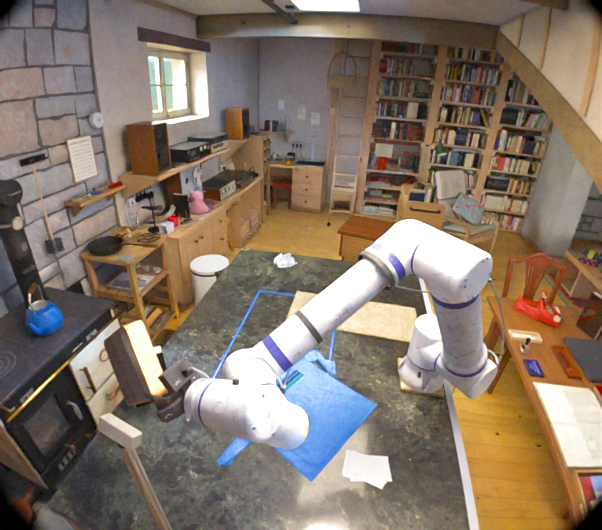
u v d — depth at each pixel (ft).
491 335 6.963
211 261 8.787
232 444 3.693
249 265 7.524
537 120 14.522
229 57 13.612
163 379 2.233
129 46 7.901
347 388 4.561
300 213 18.065
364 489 3.341
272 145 18.755
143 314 8.026
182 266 9.230
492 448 6.340
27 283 5.321
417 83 15.022
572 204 13.467
